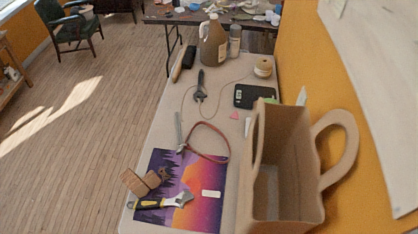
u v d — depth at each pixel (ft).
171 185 2.793
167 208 2.602
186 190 2.690
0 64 7.286
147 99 7.716
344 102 1.579
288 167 2.459
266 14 6.381
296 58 3.025
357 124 1.364
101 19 11.921
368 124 1.231
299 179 2.071
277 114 2.198
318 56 2.185
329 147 1.770
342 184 1.460
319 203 1.510
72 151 6.336
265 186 2.797
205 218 2.534
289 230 1.603
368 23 1.185
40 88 8.189
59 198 5.366
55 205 5.228
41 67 9.138
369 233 1.026
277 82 4.046
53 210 5.134
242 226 1.801
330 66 1.876
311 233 1.821
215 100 3.736
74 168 5.976
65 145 6.463
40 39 9.803
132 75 8.540
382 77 1.056
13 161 5.981
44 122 7.039
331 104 1.815
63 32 8.254
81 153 6.305
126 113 7.313
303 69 2.681
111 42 10.169
